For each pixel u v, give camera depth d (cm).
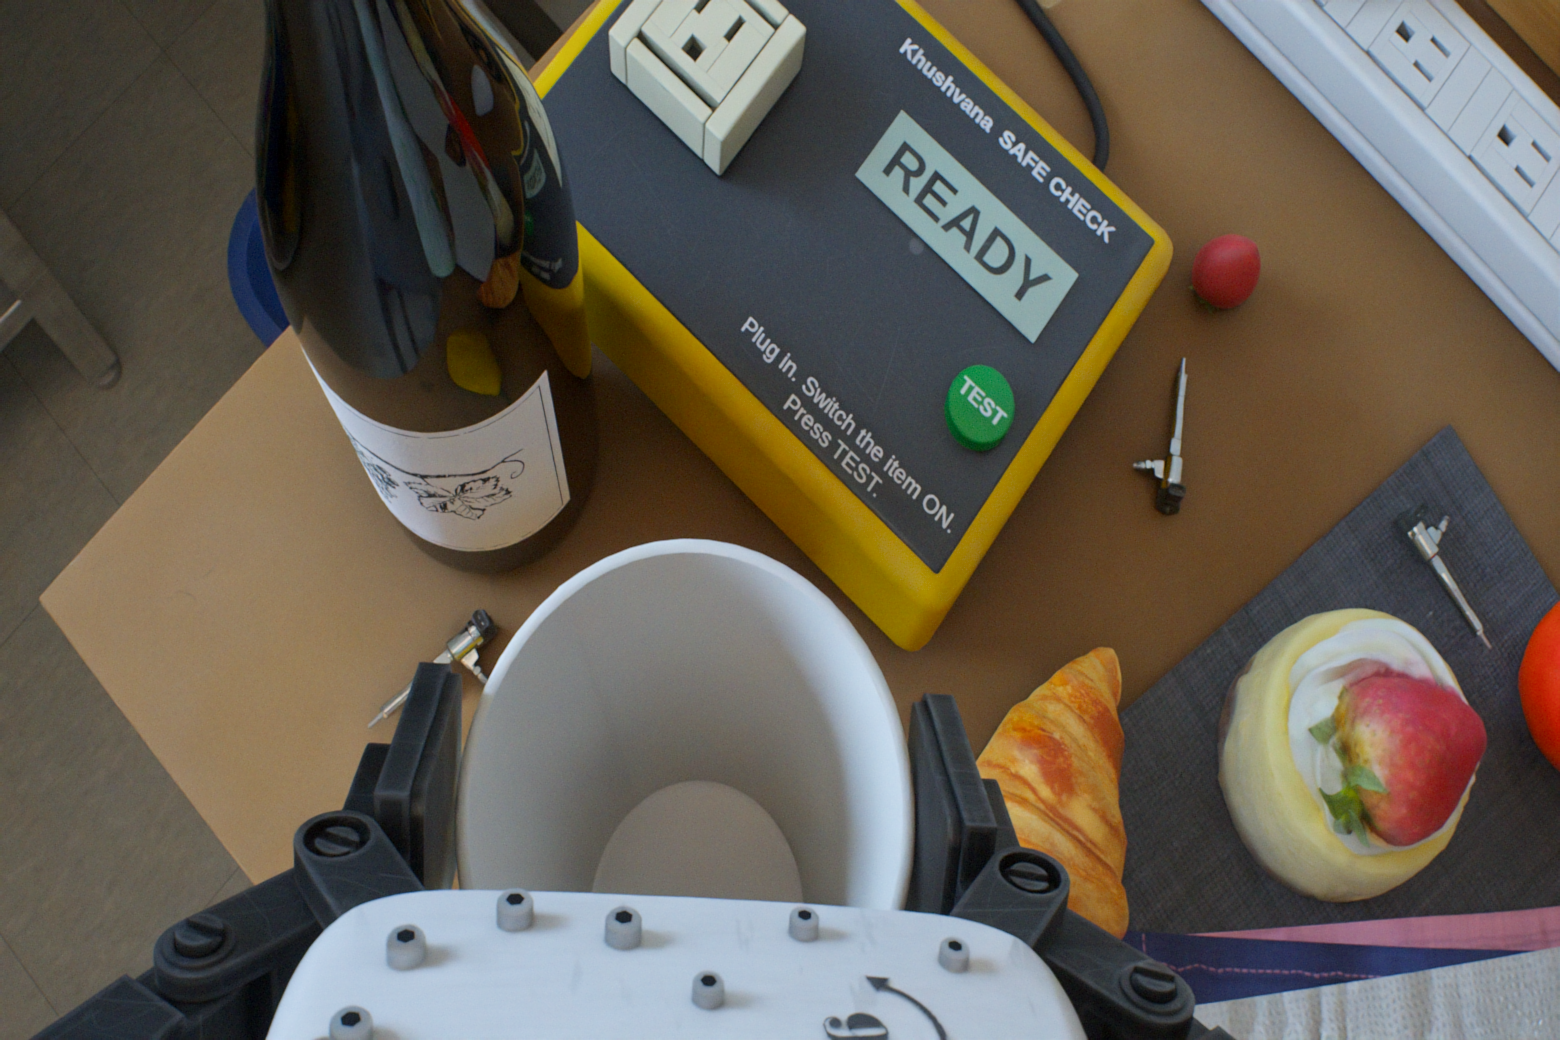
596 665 27.1
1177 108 54.6
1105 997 19.3
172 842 132.6
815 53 46.8
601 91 45.9
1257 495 51.1
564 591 24.5
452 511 42.0
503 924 16.9
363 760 22.5
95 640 47.0
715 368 44.2
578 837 31.2
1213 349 52.4
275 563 48.0
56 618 47.0
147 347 143.6
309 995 15.8
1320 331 52.8
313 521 48.4
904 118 46.4
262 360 49.6
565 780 29.1
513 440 38.8
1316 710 44.2
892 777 24.3
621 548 49.0
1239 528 50.8
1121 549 50.3
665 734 31.5
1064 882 20.4
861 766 26.2
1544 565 51.3
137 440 141.3
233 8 153.2
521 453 39.9
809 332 44.5
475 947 16.6
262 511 48.4
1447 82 52.0
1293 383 52.3
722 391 44.1
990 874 20.4
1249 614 49.8
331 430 49.2
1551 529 51.7
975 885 20.1
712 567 25.2
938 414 44.2
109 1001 17.6
